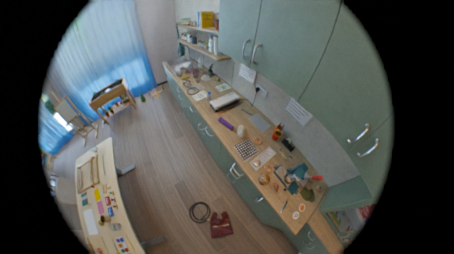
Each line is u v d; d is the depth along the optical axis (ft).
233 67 4.293
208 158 6.060
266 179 2.566
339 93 1.009
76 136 6.157
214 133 3.679
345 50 0.654
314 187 2.472
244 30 1.880
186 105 5.771
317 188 2.385
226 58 3.964
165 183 5.135
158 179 5.220
